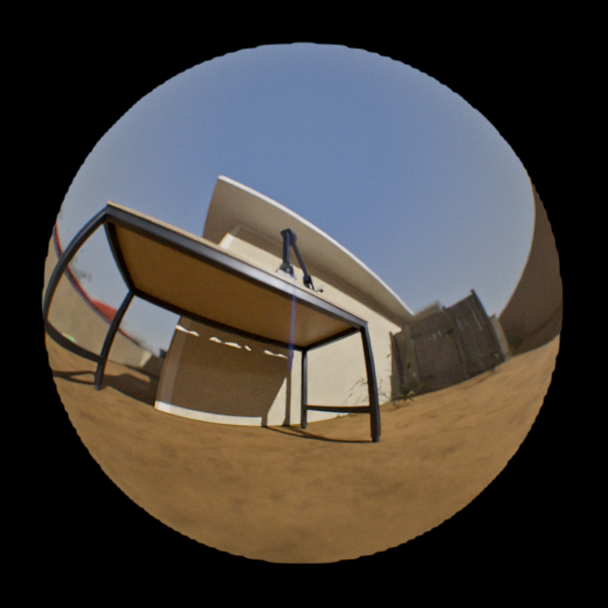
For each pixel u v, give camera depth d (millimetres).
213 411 831
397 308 4060
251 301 794
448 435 295
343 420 1259
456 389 1137
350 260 2663
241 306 839
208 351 1048
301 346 1422
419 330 2849
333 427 1009
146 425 306
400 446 403
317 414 1332
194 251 441
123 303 557
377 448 457
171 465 162
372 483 204
